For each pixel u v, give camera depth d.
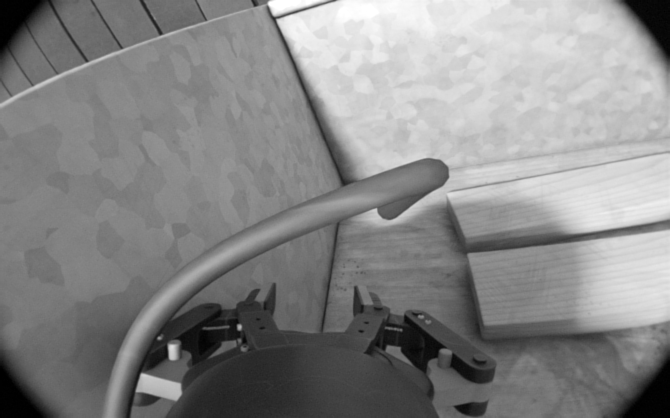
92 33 0.676
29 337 0.092
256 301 0.167
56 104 0.116
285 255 0.293
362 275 0.382
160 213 0.163
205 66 0.223
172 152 0.179
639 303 0.224
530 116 0.429
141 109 0.161
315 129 0.458
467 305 0.312
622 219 0.311
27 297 0.095
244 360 0.074
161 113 0.175
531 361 0.251
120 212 0.140
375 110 0.450
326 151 0.493
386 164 0.515
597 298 0.241
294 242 0.317
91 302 0.118
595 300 0.240
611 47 0.344
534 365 0.247
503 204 0.360
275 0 0.351
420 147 0.486
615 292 0.239
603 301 0.237
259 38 0.324
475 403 0.109
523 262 0.292
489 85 0.406
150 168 0.162
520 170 0.454
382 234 0.429
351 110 0.454
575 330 0.249
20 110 0.101
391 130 0.470
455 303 0.318
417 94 0.427
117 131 0.145
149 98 0.167
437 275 0.352
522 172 0.450
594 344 0.243
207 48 0.229
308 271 0.337
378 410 0.057
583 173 0.361
